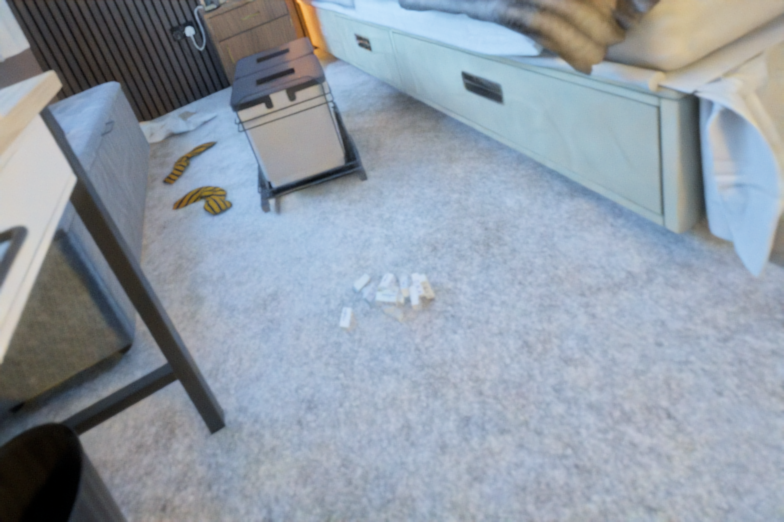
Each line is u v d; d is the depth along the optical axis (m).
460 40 1.049
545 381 0.663
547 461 0.578
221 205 1.366
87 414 0.679
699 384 0.600
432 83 1.390
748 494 0.496
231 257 1.161
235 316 0.974
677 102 0.671
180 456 0.737
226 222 1.315
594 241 0.853
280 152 1.210
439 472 0.604
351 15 1.759
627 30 0.706
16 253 0.316
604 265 0.801
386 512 0.584
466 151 1.249
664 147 0.717
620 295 0.743
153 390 0.697
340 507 0.605
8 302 0.342
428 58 1.349
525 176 1.079
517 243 0.907
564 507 0.534
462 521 0.552
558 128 0.933
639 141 0.758
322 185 1.328
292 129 1.188
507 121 1.095
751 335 0.631
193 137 2.020
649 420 0.582
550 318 0.746
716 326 0.656
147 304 0.655
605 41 0.707
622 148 0.797
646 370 0.634
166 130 2.116
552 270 0.826
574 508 0.530
